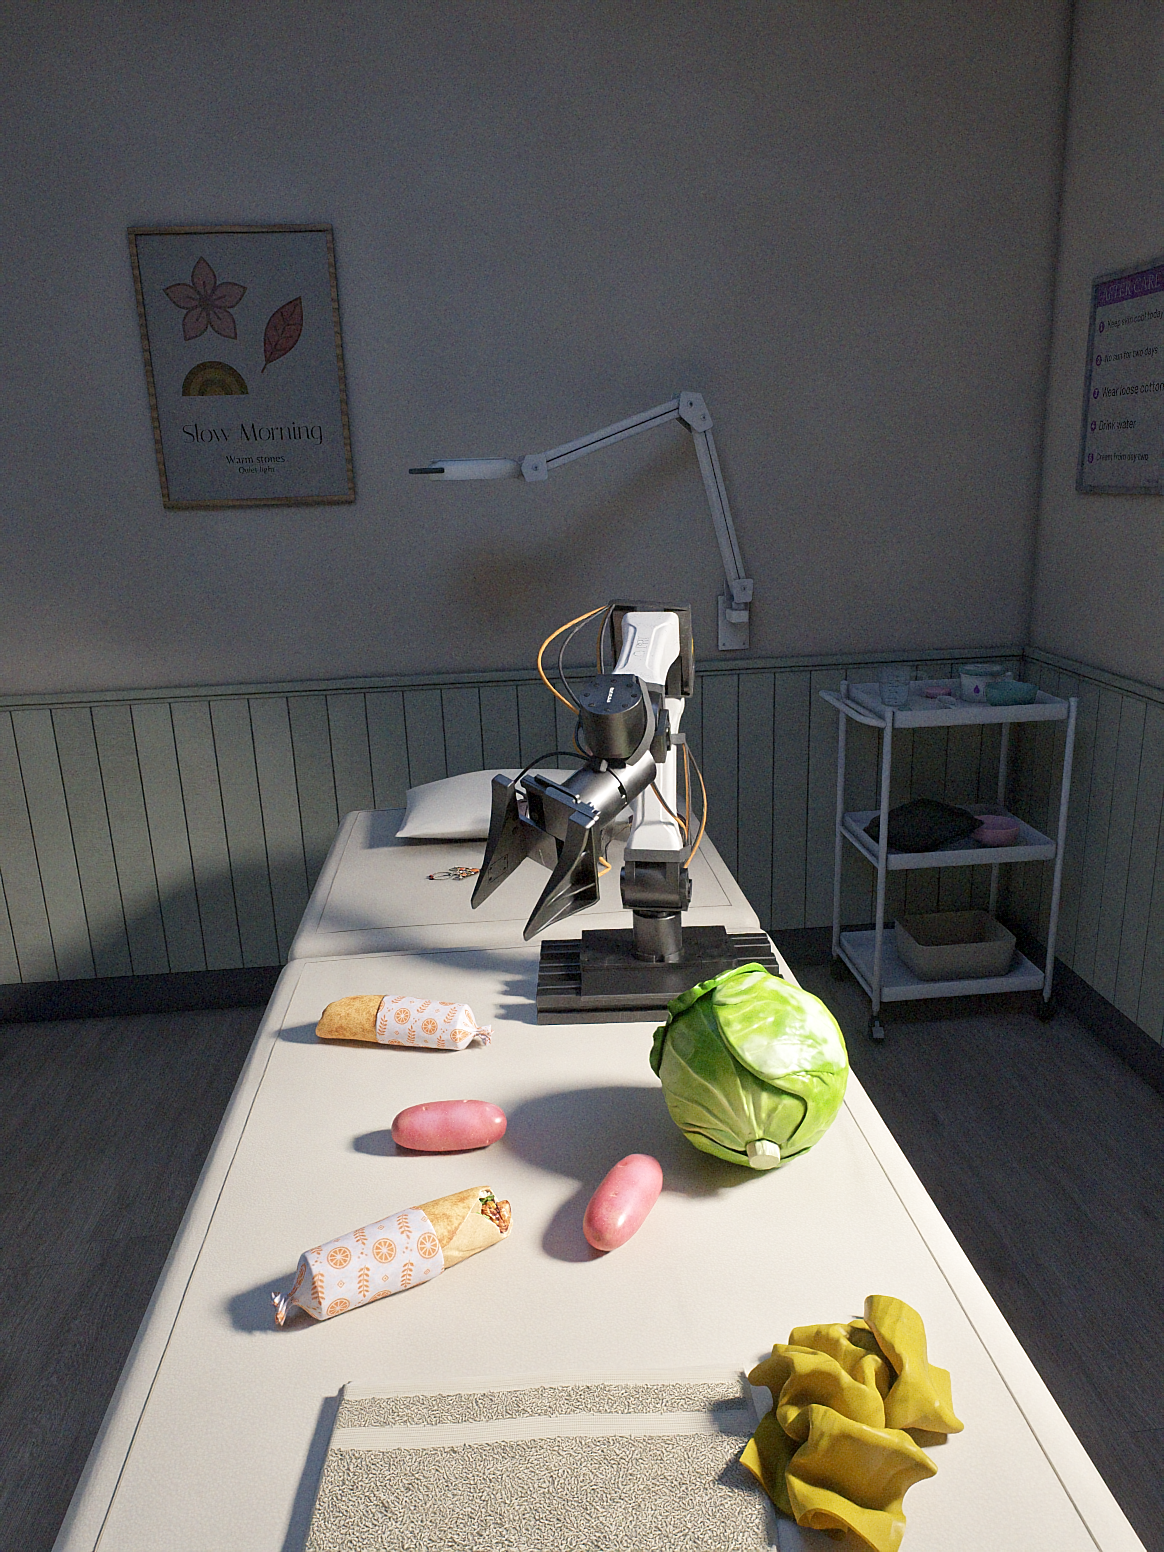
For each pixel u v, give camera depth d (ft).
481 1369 2.725
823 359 8.706
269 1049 4.301
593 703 3.232
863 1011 9.264
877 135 8.297
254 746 9.065
